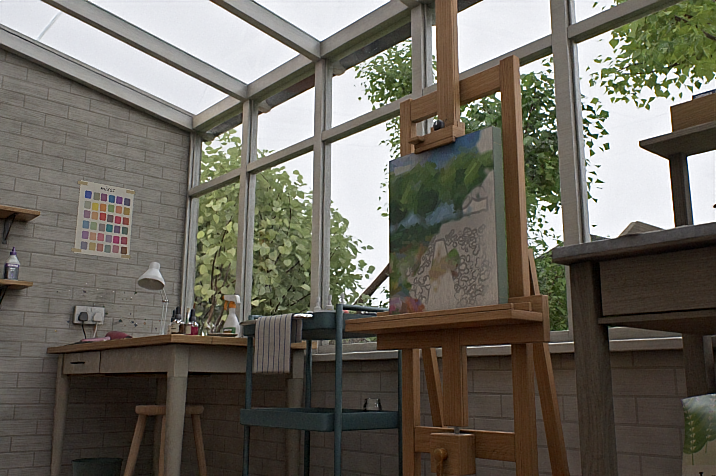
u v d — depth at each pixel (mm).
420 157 2033
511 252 1825
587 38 2233
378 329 1945
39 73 3704
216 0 2959
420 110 2171
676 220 1758
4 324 3401
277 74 3536
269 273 5987
